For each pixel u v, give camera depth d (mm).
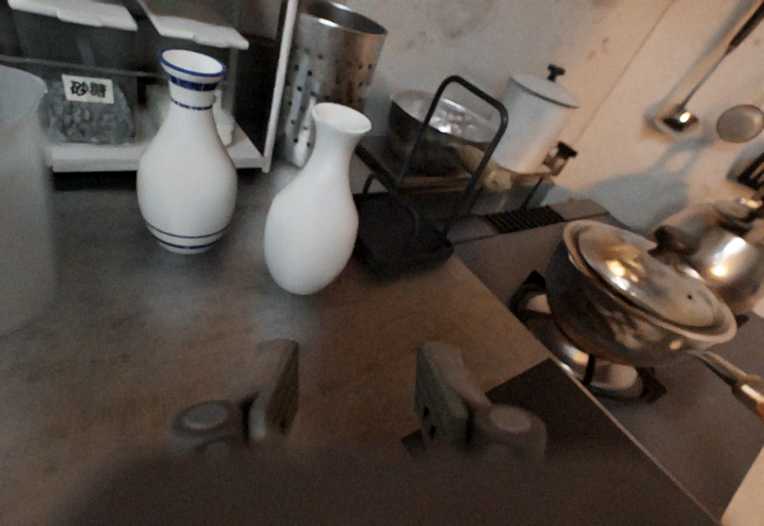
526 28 699
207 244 309
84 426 204
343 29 375
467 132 663
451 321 348
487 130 632
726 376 359
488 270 574
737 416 501
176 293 282
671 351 400
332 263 290
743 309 624
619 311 395
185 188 267
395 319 329
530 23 696
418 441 253
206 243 307
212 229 297
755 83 798
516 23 679
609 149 1011
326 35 379
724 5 816
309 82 406
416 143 406
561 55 798
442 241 400
